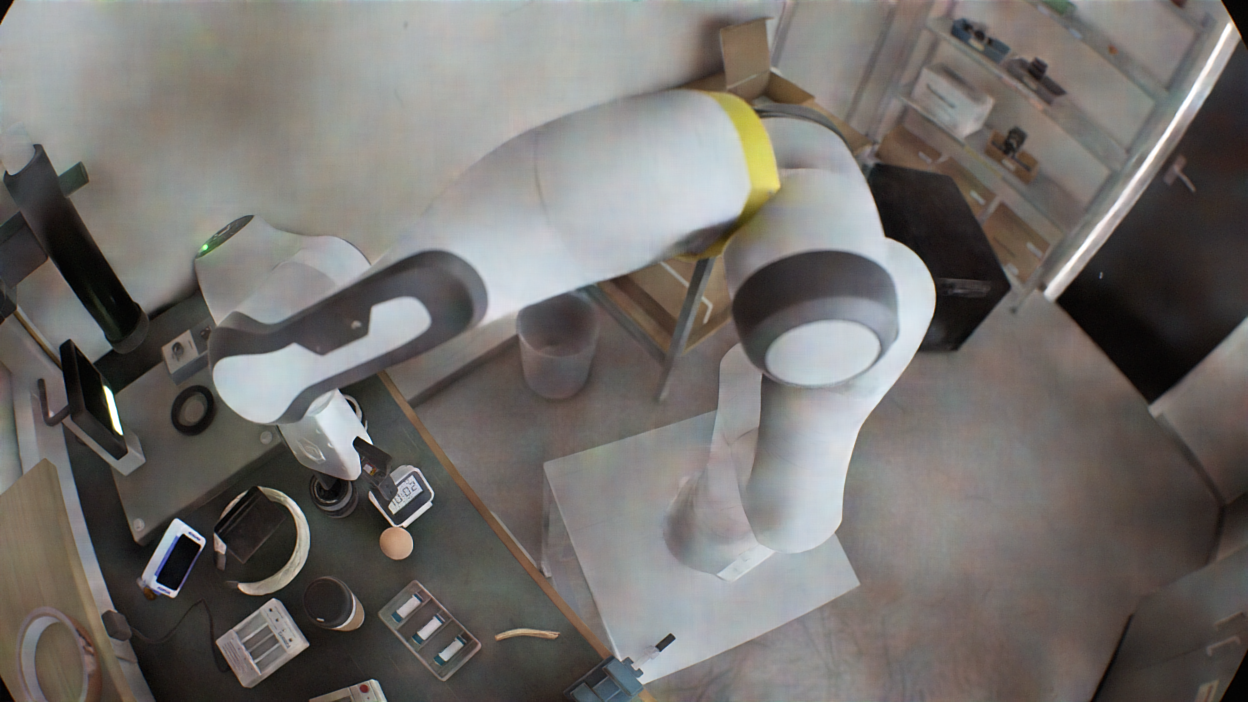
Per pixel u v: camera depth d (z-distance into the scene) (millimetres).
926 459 1931
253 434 807
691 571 905
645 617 857
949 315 2009
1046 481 1924
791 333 331
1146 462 2023
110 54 552
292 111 879
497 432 1826
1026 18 1861
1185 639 1097
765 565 920
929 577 1689
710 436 1040
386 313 356
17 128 340
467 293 352
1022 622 1604
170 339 902
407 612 717
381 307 354
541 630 736
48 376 518
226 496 772
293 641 655
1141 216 1882
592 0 1154
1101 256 2150
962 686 1481
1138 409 2191
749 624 863
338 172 1049
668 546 919
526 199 344
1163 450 2073
